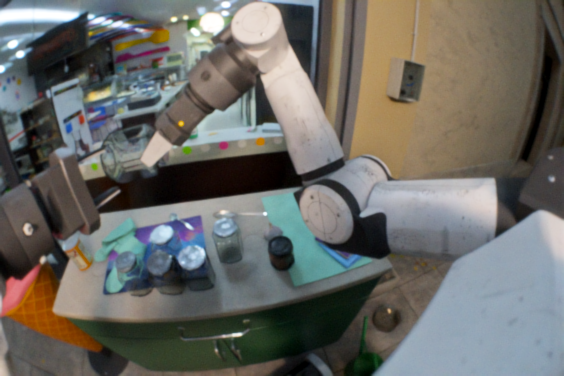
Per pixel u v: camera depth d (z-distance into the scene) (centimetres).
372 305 135.5
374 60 87.6
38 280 41.6
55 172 15.7
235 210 81.4
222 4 538.3
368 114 103.3
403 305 132.8
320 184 24.4
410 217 19.9
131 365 84.5
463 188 17.0
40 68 51.8
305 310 61.8
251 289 54.7
